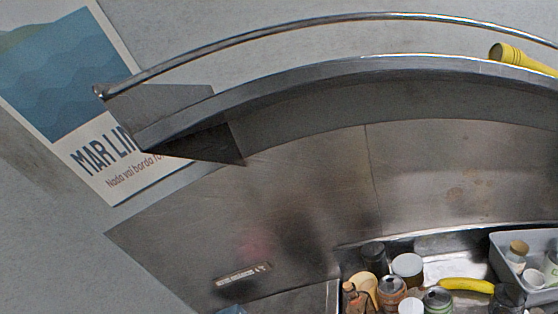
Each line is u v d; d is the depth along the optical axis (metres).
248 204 0.341
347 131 0.312
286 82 0.109
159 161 0.163
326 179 0.379
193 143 0.138
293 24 0.070
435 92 0.293
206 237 0.339
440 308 0.417
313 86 0.145
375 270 0.501
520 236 0.622
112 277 0.197
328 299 0.576
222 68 0.125
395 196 0.472
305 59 0.174
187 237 0.308
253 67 0.148
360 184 0.418
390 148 0.371
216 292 0.474
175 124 0.081
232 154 0.225
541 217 0.651
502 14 0.170
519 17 0.174
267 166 0.299
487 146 0.416
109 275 0.189
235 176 0.279
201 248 0.350
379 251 0.472
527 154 0.449
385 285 0.441
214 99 0.087
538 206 0.608
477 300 0.570
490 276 0.623
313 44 0.159
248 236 0.400
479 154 0.431
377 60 0.122
